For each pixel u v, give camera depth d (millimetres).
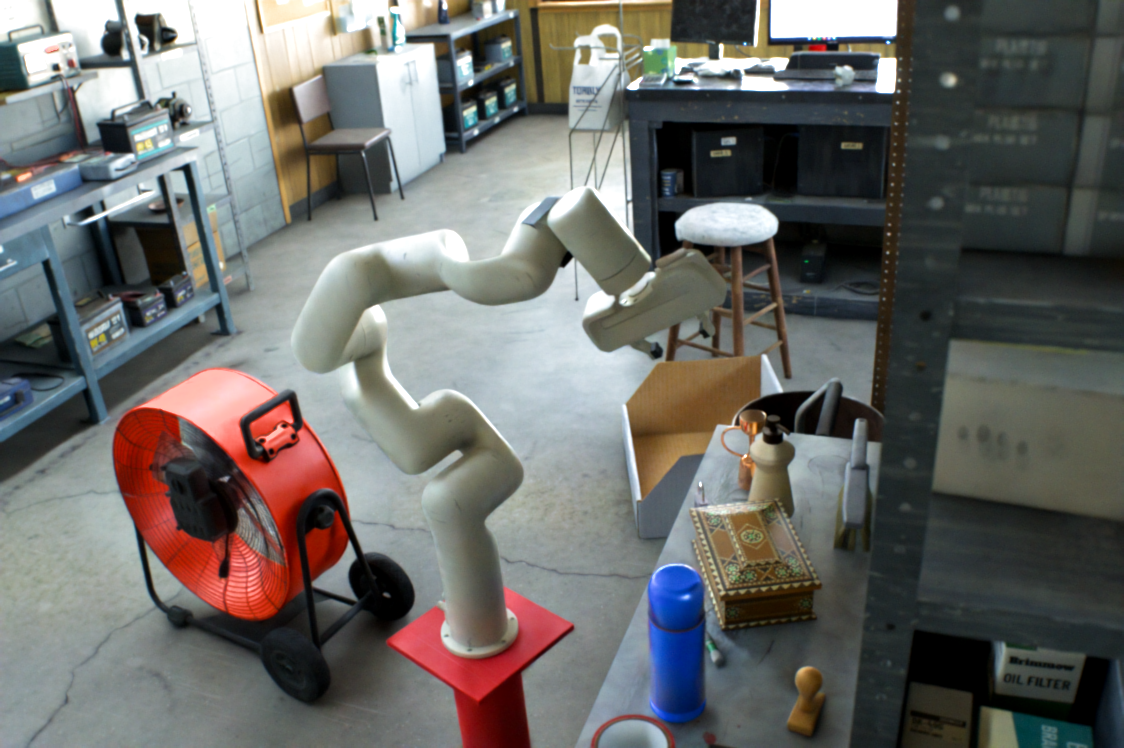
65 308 3707
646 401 3485
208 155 5414
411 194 6542
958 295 629
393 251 1367
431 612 1656
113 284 4774
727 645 1283
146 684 2581
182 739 2399
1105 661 1082
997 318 624
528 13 8123
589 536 3048
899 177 2368
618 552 2966
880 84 3959
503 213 6020
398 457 1458
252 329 4695
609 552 2969
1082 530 798
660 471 3338
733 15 4446
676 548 1476
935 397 660
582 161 6973
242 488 2411
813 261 4404
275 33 5840
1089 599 723
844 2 4280
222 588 2638
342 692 2517
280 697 2513
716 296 1273
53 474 3603
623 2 7761
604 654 2580
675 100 4140
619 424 3647
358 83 6299
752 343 4172
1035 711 1101
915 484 695
